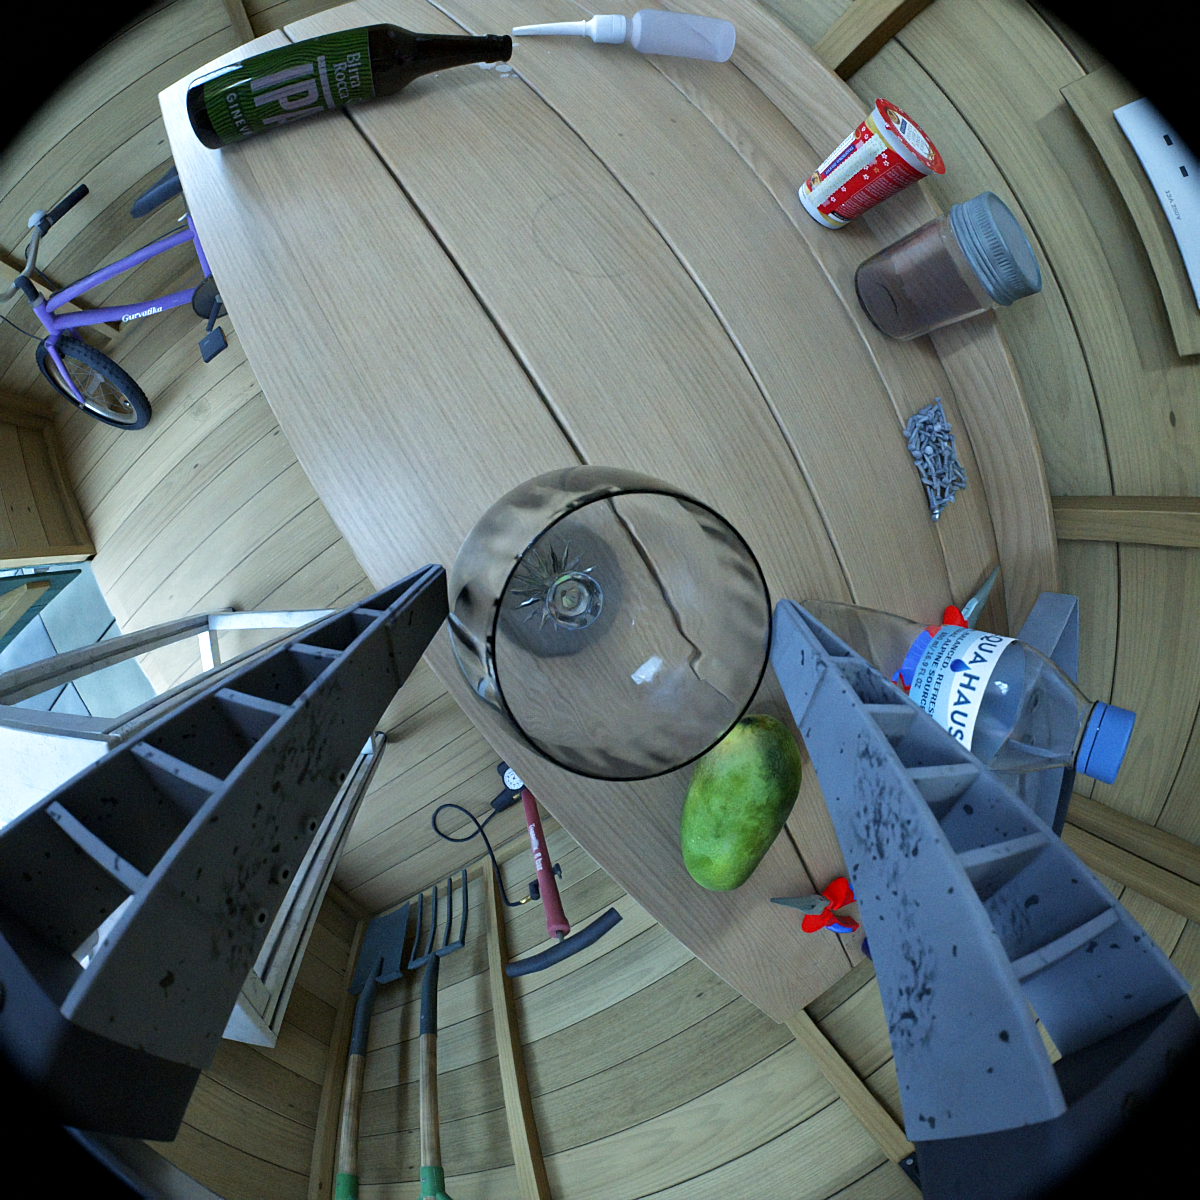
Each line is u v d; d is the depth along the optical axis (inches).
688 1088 14.87
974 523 12.58
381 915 41.88
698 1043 17.55
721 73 7.71
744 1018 17.85
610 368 8.53
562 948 22.46
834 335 9.91
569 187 7.57
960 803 2.04
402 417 7.62
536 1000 25.44
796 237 9.23
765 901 12.08
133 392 22.27
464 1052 22.14
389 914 39.16
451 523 8.17
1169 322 3.49
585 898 34.08
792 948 13.22
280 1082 15.26
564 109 7.02
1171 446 5.30
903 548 11.45
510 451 8.27
